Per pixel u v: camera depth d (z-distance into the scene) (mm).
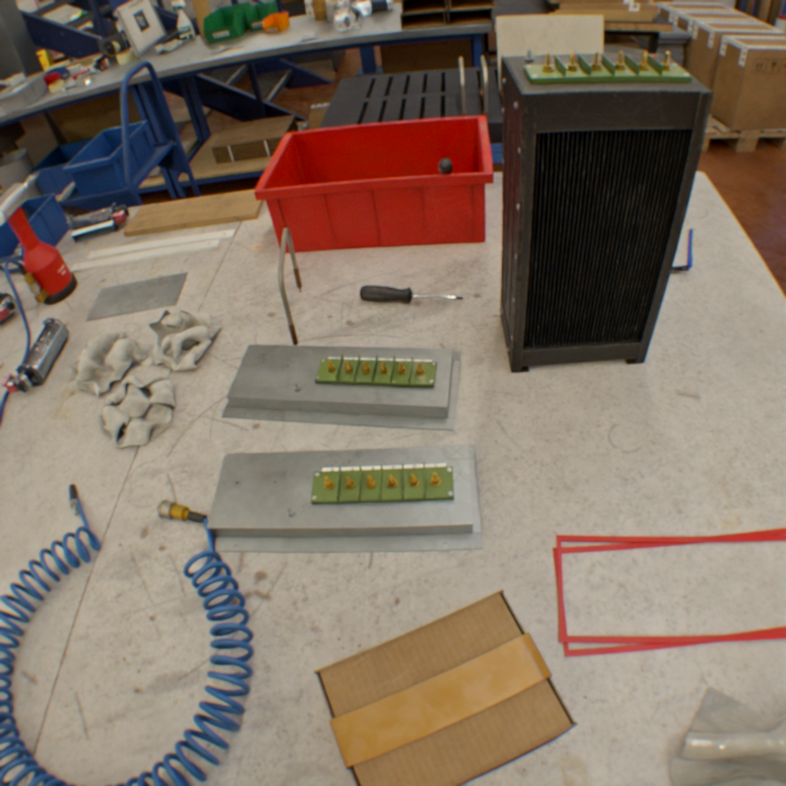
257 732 578
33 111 2771
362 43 2527
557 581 663
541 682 492
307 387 902
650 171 636
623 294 797
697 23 2922
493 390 889
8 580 740
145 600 707
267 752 561
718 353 880
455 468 765
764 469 721
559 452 795
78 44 3441
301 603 687
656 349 904
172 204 1448
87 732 582
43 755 560
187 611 692
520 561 691
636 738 523
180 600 704
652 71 573
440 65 3258
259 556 739
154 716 596
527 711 475
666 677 563
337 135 1290
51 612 701
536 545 703
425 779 444
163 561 747
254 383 924
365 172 1363
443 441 834
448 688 499
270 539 753
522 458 796
